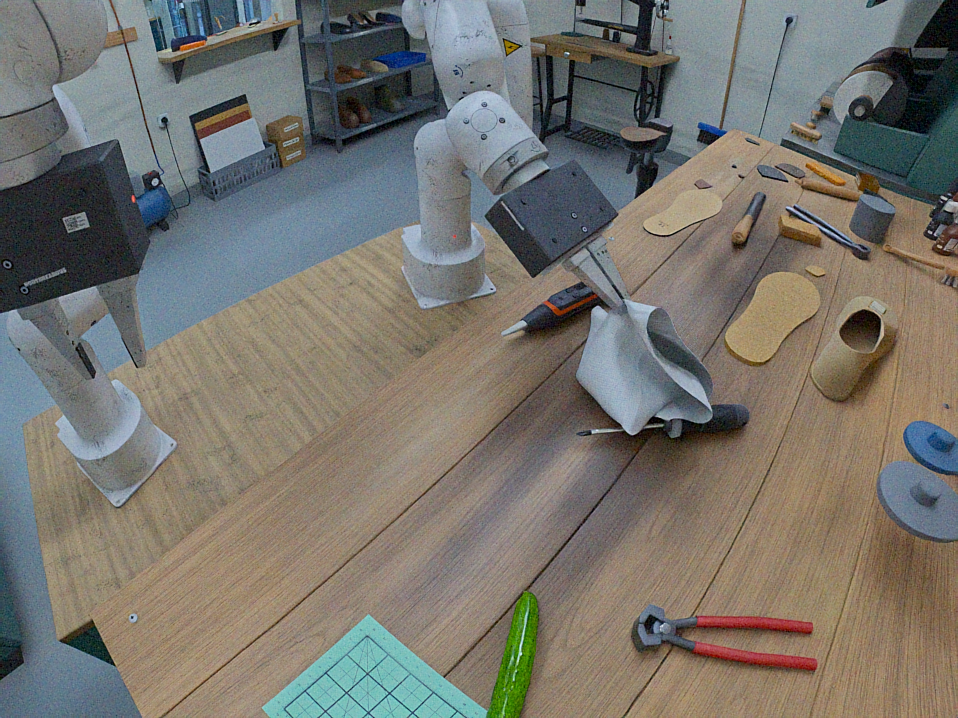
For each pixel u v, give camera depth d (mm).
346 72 3330
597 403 606
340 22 3216
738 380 626
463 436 575
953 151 1057
